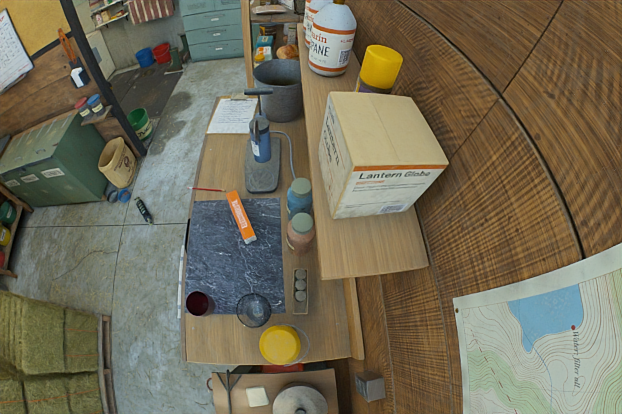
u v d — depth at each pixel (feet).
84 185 4.471
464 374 0.721
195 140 6.862
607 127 0.230
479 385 0.619
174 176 6.190
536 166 0.481
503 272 0.621
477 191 0.754
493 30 0.500
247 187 2.912
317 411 1.820
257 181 2.967
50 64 2.392
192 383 3.927
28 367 1.266
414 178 0.874
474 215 0.776
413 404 1.080
